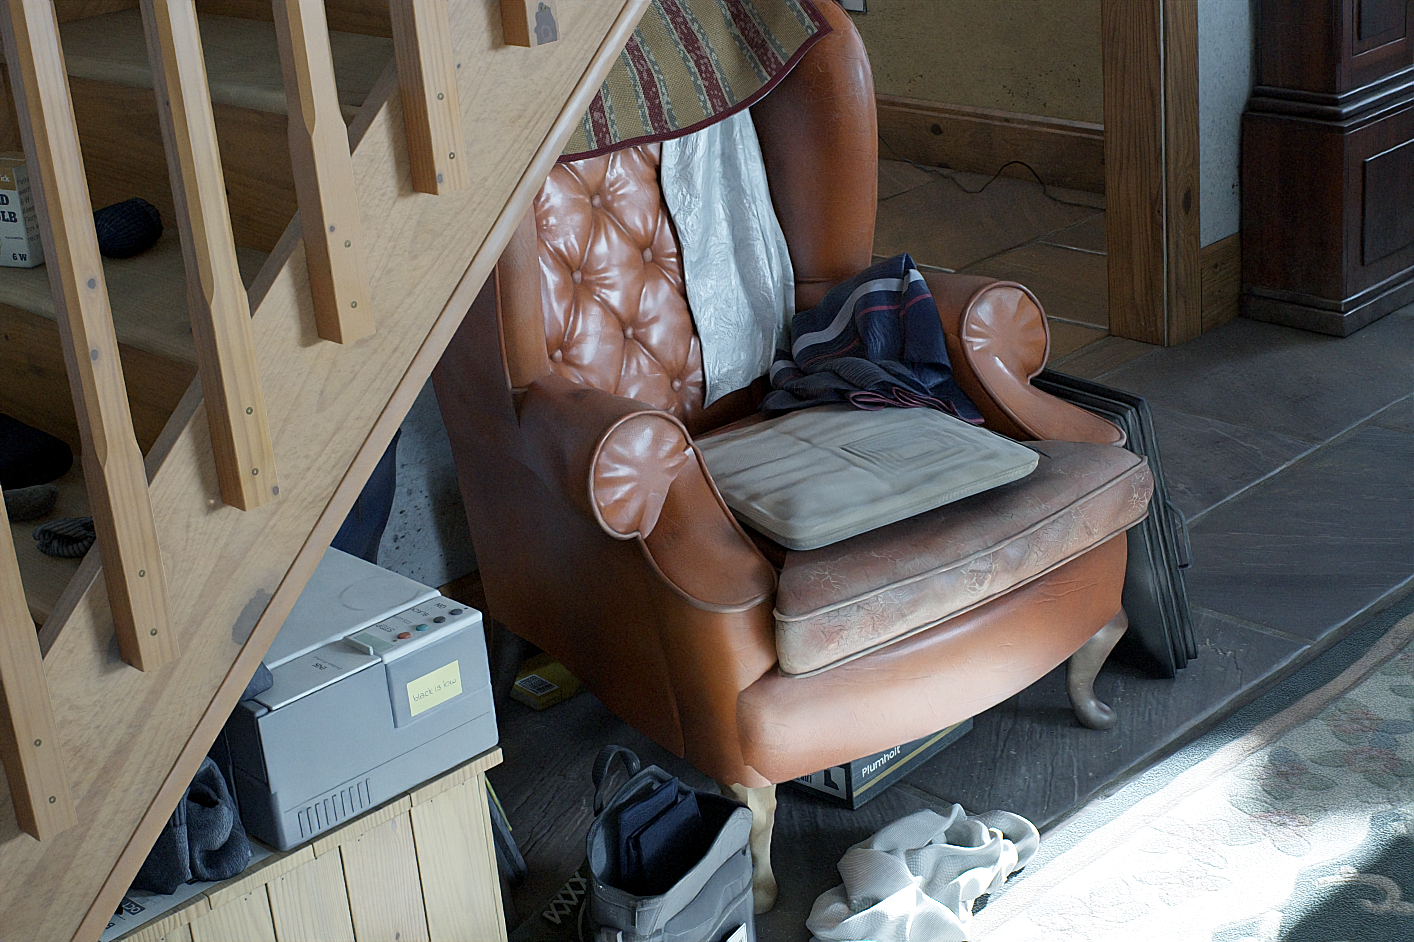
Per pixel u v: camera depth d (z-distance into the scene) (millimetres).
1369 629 3540
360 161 2228
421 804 2545
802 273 3453
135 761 2194
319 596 2591
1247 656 3520
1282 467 4193
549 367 3121
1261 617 3640
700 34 3338
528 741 3466
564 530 3107
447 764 2537
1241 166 4894
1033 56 5989
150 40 2021
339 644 2477
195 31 2023
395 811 2501
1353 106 4695
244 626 2250
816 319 3395
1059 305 5147
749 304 3415
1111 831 3066
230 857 2365
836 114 3323
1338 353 4717
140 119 2635
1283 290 4879
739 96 3338
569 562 3119
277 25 2114
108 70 2618
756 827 2931
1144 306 4840
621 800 2739
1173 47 4602
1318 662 3456
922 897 2861
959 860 2935
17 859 2125
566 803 3284
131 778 2195
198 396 2166
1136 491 3099
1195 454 4283
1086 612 3139
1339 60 4668
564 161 3212
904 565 2855
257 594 2253
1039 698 3454
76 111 2739
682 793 2830
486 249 2355
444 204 2311
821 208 3394
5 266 2575
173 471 2155
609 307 3278
